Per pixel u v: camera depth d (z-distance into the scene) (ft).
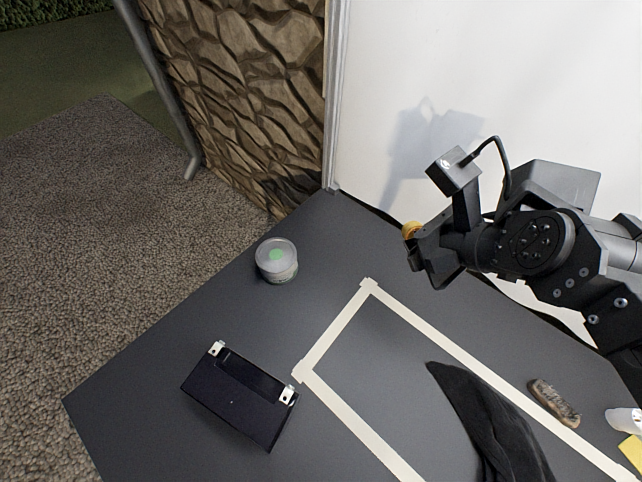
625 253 0.510
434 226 1.005
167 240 5.378
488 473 1.453
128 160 6.742
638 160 1.184
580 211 0.727
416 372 1.799
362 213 2.621
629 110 1.084
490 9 1.190
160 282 4.838
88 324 4.350
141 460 1.474
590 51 1.050
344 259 2.300
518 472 1.439
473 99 1.463
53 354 4.068
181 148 7.117
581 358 1.901
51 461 3.354
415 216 2.360
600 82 1.085
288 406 1.235
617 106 1.098
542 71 1.191
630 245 0.512
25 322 4.325
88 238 5.322
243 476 1.454
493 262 0.758
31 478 3.256
